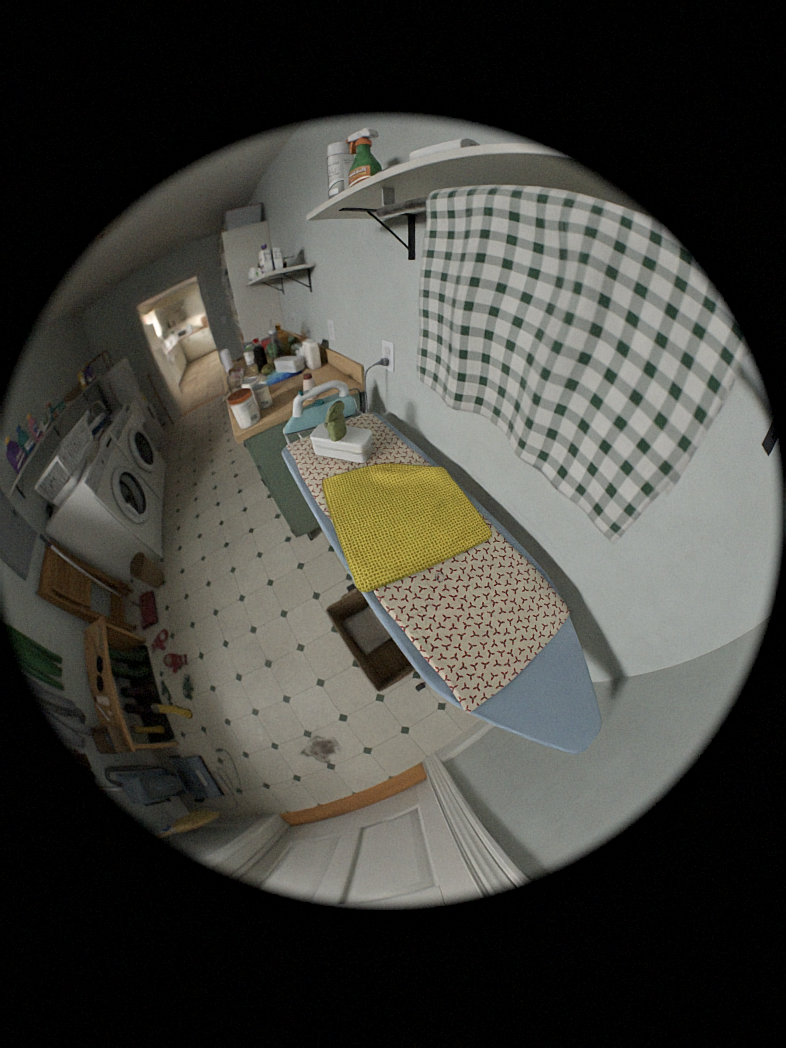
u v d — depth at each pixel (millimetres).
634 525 325
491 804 287
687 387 73
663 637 269
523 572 518
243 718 919
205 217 636
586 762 223
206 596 1355
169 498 1887
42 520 494
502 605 479
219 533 1650
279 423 923
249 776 680
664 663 254
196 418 2769
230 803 497
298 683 1086
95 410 1371
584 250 74
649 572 307
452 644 439
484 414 337
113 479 1047
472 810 288
